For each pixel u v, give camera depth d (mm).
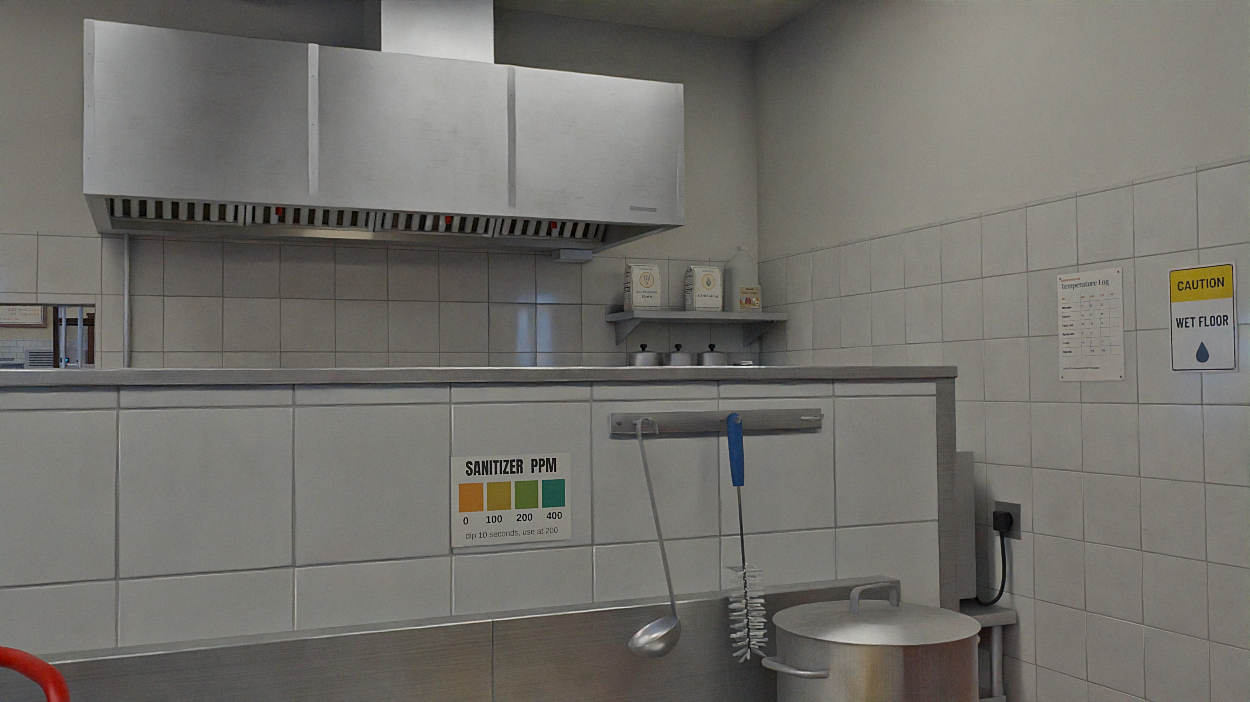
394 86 3454
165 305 3969
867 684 1312
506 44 4510
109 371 1297
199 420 1344
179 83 3206
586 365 4603
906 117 3969
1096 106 3167
